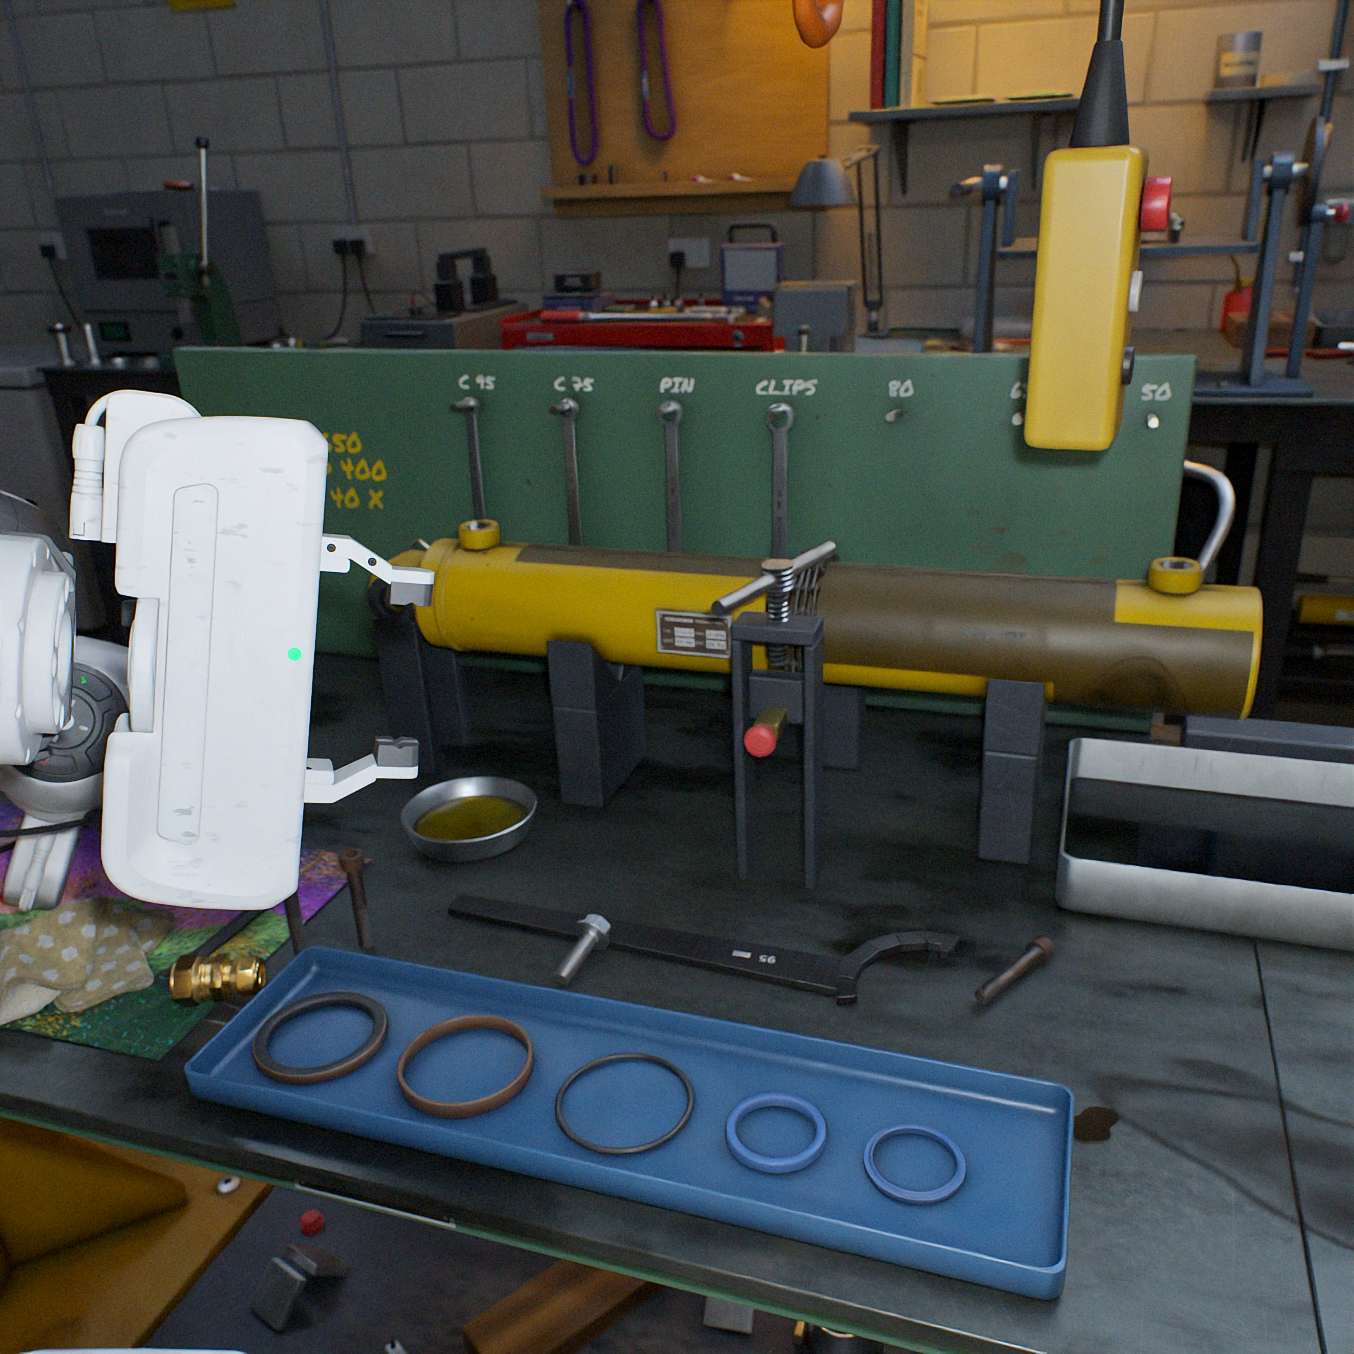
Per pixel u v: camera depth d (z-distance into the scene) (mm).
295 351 1252
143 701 460
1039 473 1060
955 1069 691
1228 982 784
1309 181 2078
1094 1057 724
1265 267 2149
